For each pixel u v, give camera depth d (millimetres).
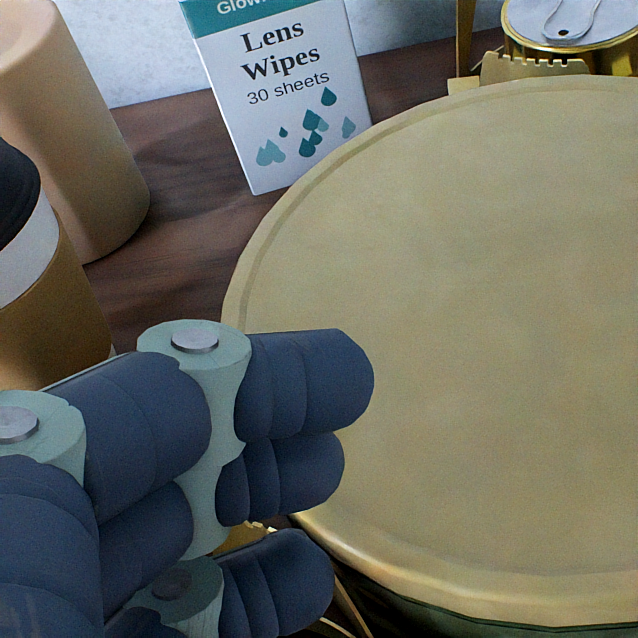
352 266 261
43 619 56
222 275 380
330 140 391
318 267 264
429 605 208
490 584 191
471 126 288
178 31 469
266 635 107
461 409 221
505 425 215
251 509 104
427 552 199
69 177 372
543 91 291
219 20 343
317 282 260
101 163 381
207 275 383
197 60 482
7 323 292
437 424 220
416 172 281
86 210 385
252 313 259
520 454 210
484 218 261
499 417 217
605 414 211
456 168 277
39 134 354
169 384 85
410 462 215
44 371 316
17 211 277
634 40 329
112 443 78
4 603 55
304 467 104
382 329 243
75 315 315
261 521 300
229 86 364
